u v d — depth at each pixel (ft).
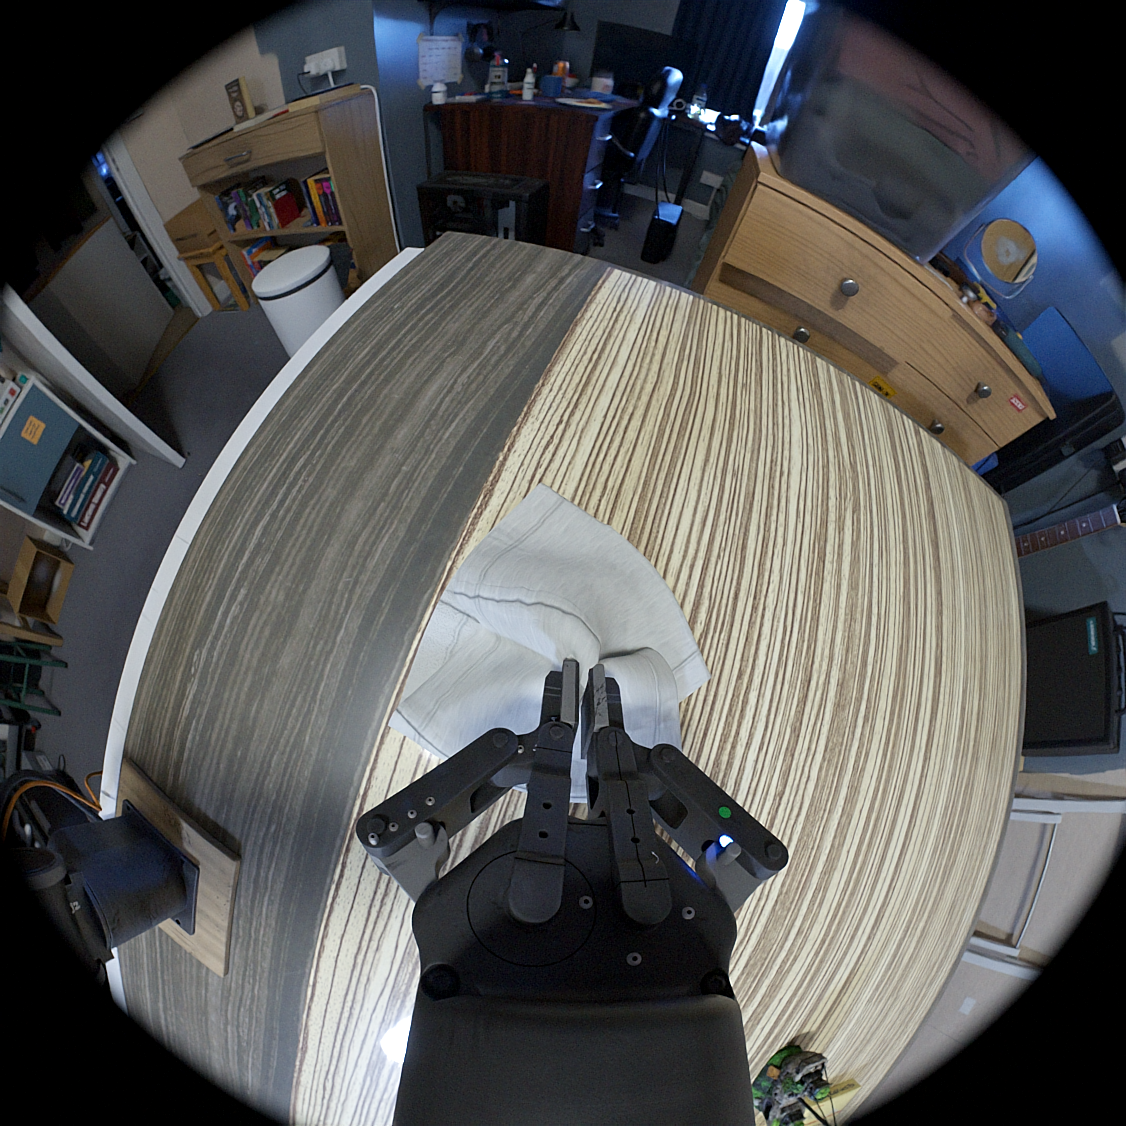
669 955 0.192
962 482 1.137
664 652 0.757
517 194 2.879
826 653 0.811
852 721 0.765
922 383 1.678
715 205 4.791
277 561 0.733
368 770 0.631
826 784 0.710
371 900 0.540
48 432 1.545
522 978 0.171
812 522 0.921
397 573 0.761
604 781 0.336
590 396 0.952
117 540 2.707
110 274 2.061
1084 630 0.903
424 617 0.738
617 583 0.715
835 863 0.645
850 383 1.167
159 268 4.191
